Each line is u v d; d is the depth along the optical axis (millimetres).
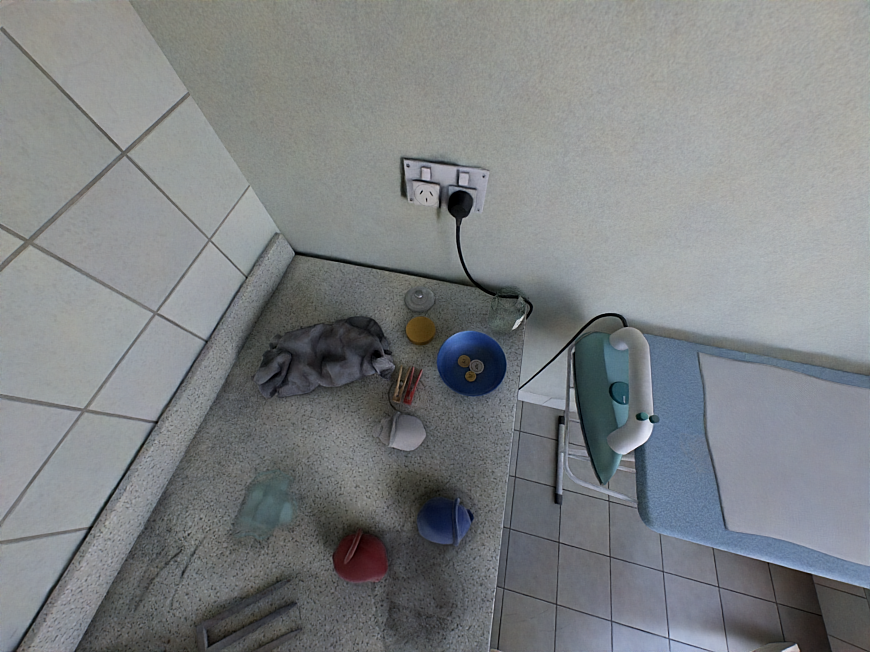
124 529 441
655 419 425
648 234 459
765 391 564
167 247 442
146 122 385
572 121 348
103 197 358
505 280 644
